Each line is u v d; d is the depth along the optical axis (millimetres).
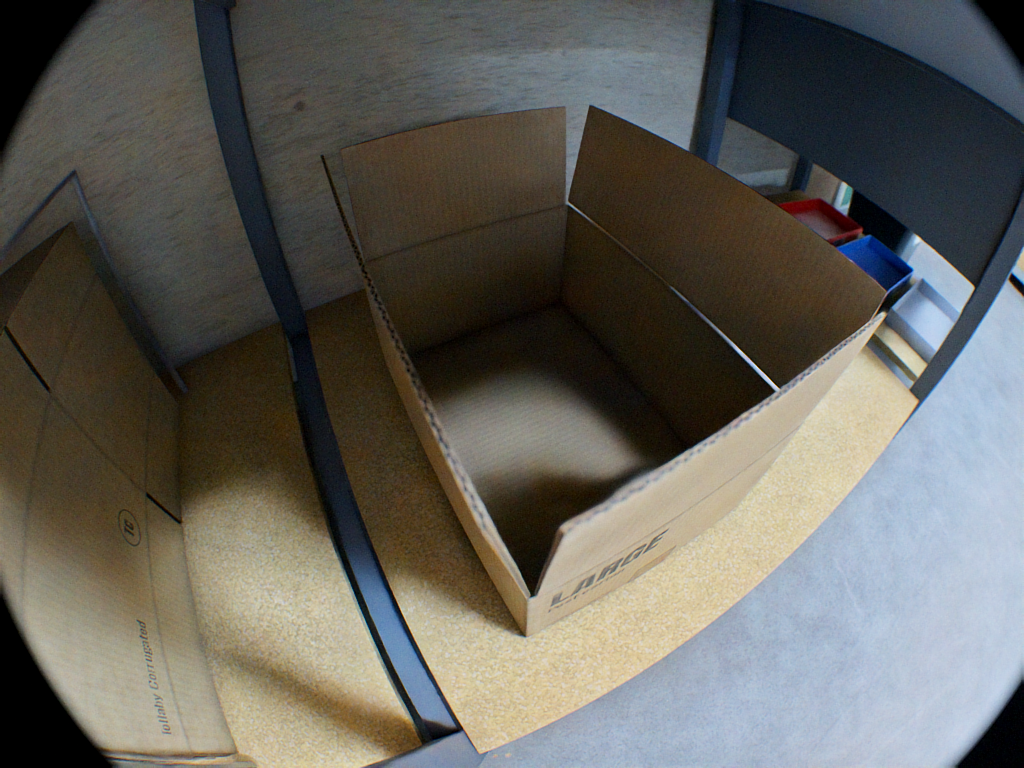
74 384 266
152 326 548
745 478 352
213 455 495
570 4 546
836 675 444
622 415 559
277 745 270
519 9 523
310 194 587
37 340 209
